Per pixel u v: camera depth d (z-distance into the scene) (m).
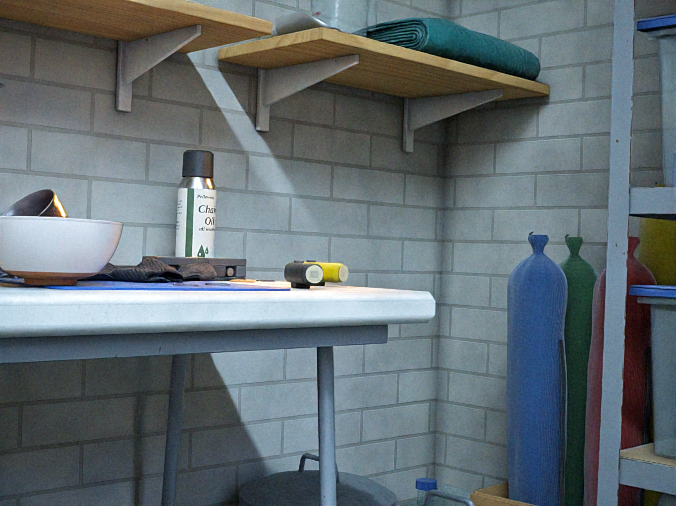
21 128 1.548
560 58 2.055
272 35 1.769
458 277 2.241
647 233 1.747
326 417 1.314
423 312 1.276
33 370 1.573
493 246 2.171
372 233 2.115
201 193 1.603
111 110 1.662
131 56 1.647
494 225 2.170
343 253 2.055
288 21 1.687
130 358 1.700
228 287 1.125
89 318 0.936
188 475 1.791
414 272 2.213
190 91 1.774
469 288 2.217
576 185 2.019
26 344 0.932
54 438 1.601
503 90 2.010
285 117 1.934
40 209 1.036
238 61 1.801
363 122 2.087
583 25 2.016
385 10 2.127
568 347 1.828
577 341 1.823
